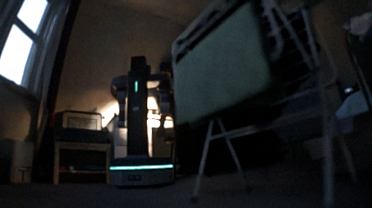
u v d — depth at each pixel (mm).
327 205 351
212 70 662
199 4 3545
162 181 1436
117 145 1970
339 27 3025
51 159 1809
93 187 1452
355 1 2747
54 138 2116
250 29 530
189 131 1044
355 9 2757
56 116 2213
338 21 3040
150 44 3345
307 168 1607
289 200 578
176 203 763
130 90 1699
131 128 1577
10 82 1443
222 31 637
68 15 1903
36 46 2048
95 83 2623
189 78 779
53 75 1845
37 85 1930
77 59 2593
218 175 2372
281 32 926
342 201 427
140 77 1741
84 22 2831
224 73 606
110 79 2759
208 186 1296
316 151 2825
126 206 721
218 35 654
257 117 962
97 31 2901
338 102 2635
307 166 1823
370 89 801
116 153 1935
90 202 785
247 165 1033
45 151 1781
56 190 1136
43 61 2045
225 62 608
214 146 1022
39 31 2137
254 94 538
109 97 2663
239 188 1041
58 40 1821
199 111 697
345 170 864
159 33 3539
